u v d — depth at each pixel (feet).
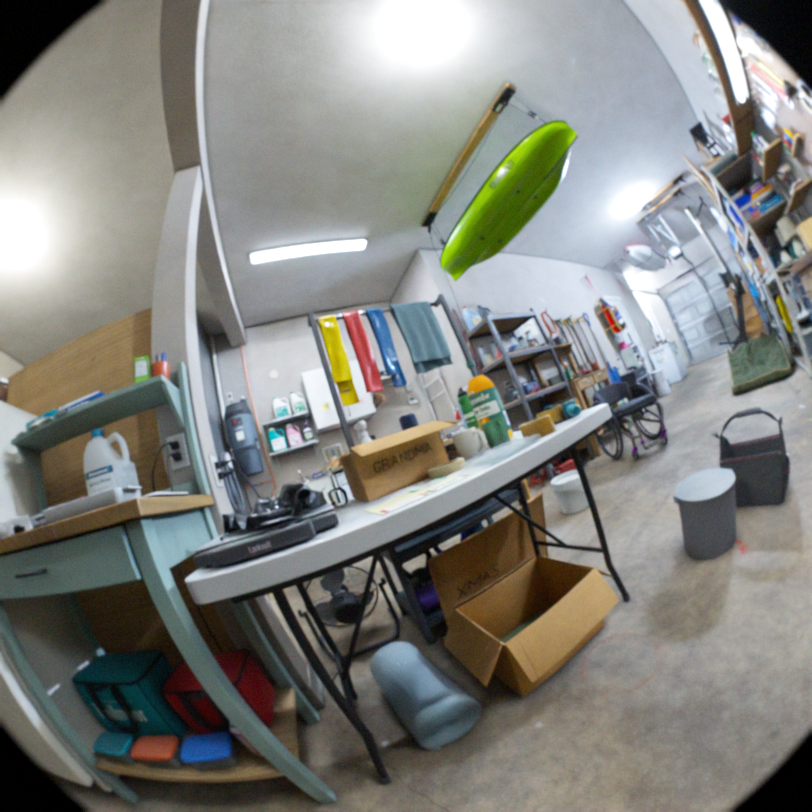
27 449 1.291
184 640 1.006
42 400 1.899
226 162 4.092
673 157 5.649
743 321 6.028
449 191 7.600
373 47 2.491
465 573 3.264
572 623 1.875
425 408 13.159
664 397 12.399
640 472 5.673
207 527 2.206
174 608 1.054
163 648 1.914
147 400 2.189
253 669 1.769
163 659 1.480
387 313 13.776
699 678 0.778
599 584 2.122
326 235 8.105
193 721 1.022
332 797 0.790
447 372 11.364
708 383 9.448
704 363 15.346
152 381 1.982
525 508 3.568
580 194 8.703
